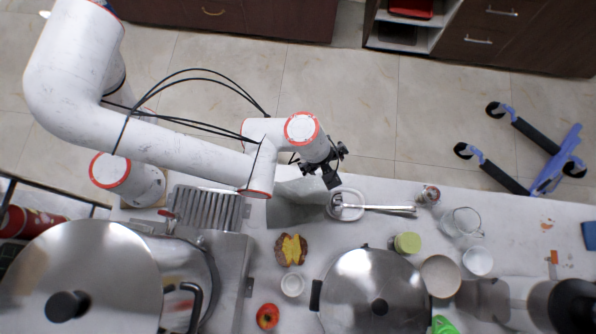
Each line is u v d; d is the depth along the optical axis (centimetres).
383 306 74.5
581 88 224.1
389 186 110.4
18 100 214.4
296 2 189.6
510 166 206.2
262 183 69.7
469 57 214.5
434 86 222.2
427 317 78.8
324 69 224.6
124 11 215.4
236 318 87.6
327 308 78.7
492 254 104.3
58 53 50.4
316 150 73.5
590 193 201.8
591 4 161.5
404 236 92.8
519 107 218.7
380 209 105.6
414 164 205.5
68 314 41.7
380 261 81.7
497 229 106.7
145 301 45.6
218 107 214.9
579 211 108.8
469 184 202.3
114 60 59.4
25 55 224.8
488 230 106.5
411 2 197.2
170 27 233.0
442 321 92.8
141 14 216.3
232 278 85.9
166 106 214.6
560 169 188.9
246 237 89.1
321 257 103.3
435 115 215.8
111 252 47.1
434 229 106.4
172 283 51.8
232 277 86.0
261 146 71.7
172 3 202.9
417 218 107.4
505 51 204.1
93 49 53.7
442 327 85.4
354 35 233.3
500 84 223.7
